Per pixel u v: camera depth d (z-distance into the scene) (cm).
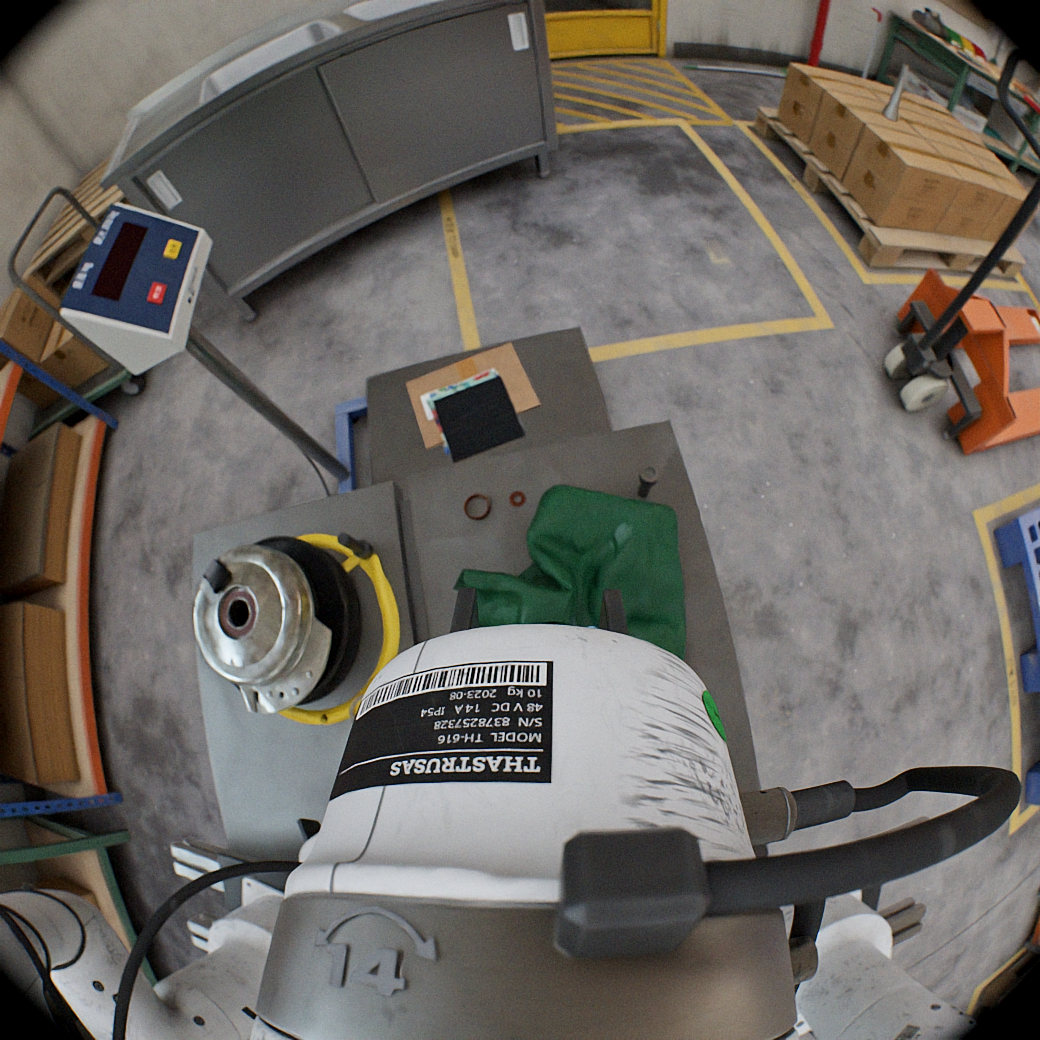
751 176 155.5
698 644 42.4
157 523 140.4
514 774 6.1
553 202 158.5
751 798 7.3
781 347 130.8
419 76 102.9
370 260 160.1
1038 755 79.1
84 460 140.7
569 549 43.6
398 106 110.2
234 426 146.4
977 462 111.7
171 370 160.5
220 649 38.5
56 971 8.6
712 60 195.5
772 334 132.5
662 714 7.3
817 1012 15.9
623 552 41.9
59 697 109.1
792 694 104.0
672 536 42.5
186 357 161.0
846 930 22.1
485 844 5.1
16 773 85.2
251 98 86.6
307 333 153.4
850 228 143.4
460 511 48.7
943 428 116.7
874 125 103.3
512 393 121.2
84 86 109.2
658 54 195.5
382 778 6.5
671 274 142.7
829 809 6.8
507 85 116.9
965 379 98.4
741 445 123.7
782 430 123.5
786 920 26.7
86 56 90.9
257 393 84.5
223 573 39.6
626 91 183.7
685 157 161.7
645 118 173.4
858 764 95.2
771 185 153.1
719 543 117.3
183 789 113.2
